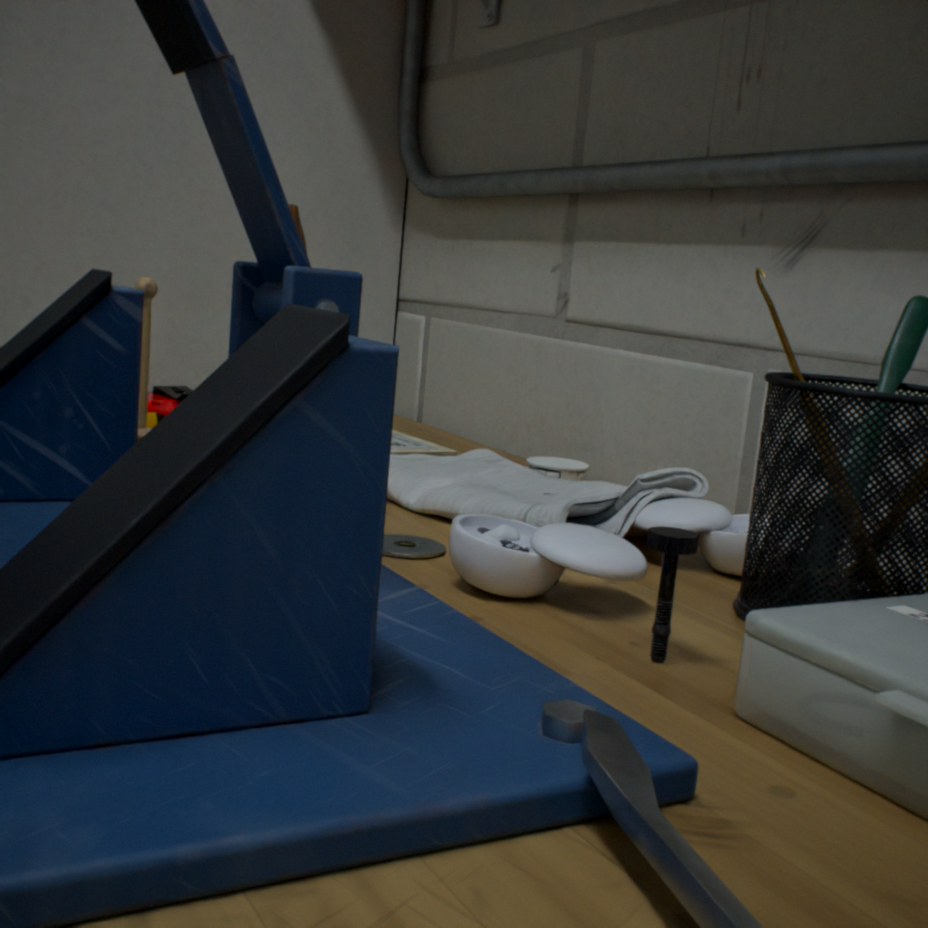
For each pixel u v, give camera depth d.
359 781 0.249
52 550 0.262
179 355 0.927
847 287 0.567
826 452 0.427
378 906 0.222
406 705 0.296
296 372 0.257
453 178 0.883
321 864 0.229
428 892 0.229
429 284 0.962
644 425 0.710
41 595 0.244
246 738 0.266
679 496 0.550
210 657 0.262
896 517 0.405
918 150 0.505
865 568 0.410
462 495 0.571
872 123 0.554
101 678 0.250
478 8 0.887
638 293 0.713
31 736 0.245
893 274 0.543
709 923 0.202
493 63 0.871
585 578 0.492
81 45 0.845
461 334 0.915
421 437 0.878
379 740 0.272
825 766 0.312
